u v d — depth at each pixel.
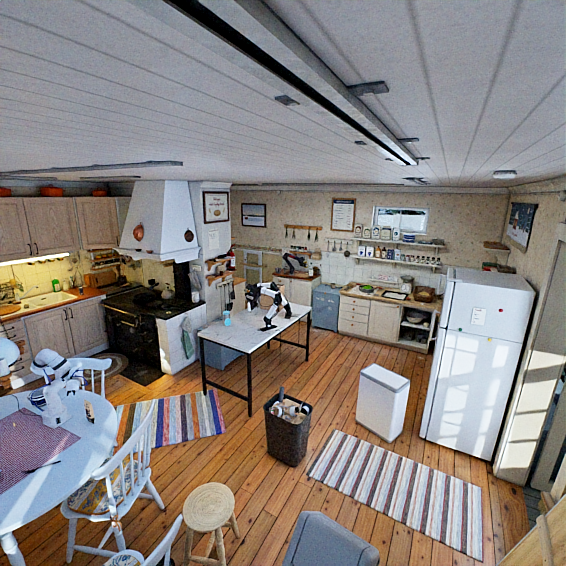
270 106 0.534
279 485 2.423
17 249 3.571
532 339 2.154
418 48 0.309
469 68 0.353
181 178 3.311
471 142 0.831
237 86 0.434
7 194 3.466
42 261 4.014
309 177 2.804
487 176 2.110
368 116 0.538
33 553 1.893
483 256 4.279
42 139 0.884
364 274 5.198
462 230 4.336
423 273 4.726
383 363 4.243
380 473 2.527
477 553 1.927
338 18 0.260
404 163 1.249
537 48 0.298
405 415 3.224
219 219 4.251
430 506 2.246
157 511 2.200
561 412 2.165
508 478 2.439
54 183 4.073
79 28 0.280
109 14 0.257
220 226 4.309
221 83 0.423
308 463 2.632
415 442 2.861
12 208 3.473
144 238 3.728
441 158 1.196
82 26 0.276
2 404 2.199
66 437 1.915
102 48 0.320
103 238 4.298
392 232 4.692
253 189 5.887
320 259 5.538
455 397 2.629
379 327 4.685
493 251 3.582
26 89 0.449
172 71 0.382
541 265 2.283
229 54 0.293
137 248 3.778
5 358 1.528
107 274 4.910
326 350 4.593
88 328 4.182
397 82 0.406
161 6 0.217
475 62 0.337
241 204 6.096
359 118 0.532
